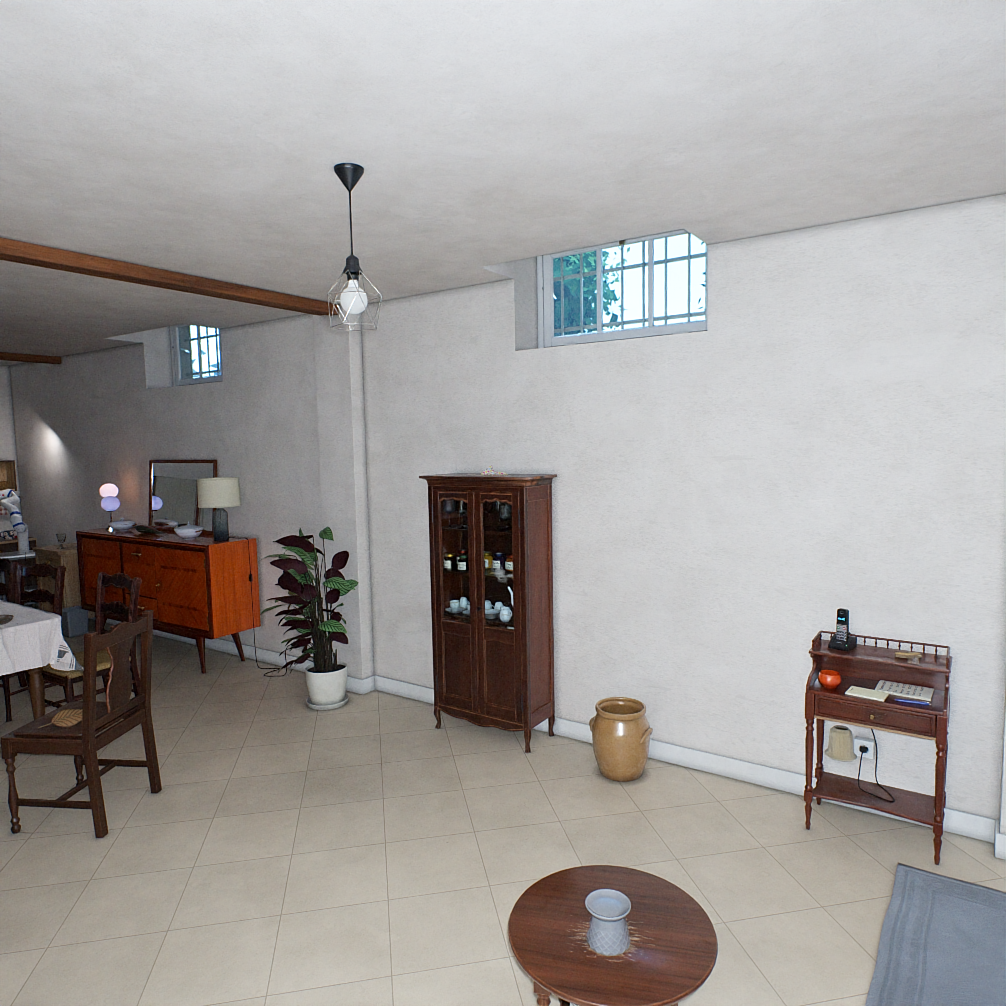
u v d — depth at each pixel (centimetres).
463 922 260.7
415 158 237.4
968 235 292.2
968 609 303.3
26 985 234.2
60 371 730.8
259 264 372.3
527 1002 223.0
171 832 325.5
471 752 403.1
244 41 166.8
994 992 222.6
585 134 221.3
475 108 202.6
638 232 327.8
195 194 267.2
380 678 504.7
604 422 391.4
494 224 311.5
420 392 463.5
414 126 213.4
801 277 329.1
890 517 316.9
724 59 178.9
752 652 356.5
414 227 313.5
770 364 340.0
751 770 360.4
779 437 340.5
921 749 317.8
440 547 423.6
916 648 315.5
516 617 396.7
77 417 719.1
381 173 250.0
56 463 752.5
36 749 322.2
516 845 309.6
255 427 561.5
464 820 330.9
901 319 308.1
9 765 324.4
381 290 441.4
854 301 317.7
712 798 346.6
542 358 410.0
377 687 507.1
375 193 269.9
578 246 349.6
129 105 196.8
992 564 297.1
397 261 371.7
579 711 416.2
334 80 185.5
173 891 282.2
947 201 292.4
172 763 396.6
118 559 608.5
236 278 402.4
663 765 382.5
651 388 374.5
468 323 437.3
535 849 306.3
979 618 301.3
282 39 166.3
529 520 393.7
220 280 406.5
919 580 312.6
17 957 247.2
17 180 249.9
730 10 158.4
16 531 727.0
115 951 249.2
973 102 204.9
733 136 224.9
